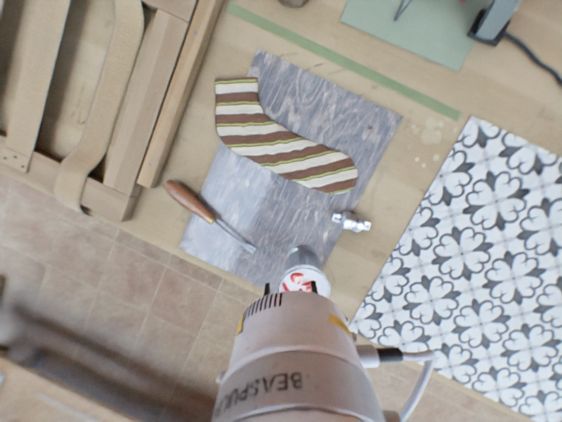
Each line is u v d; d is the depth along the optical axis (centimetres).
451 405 111.2
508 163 33.8
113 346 120.4
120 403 125.9
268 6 33.1
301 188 36.5
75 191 37.1
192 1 31.7
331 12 32.6
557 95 32.1
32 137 36.3
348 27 32.7
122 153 35.8
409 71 33.0
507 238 35.6
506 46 31.7
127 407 125.9
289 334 11.1
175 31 32.5
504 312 37.4
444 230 36.1
